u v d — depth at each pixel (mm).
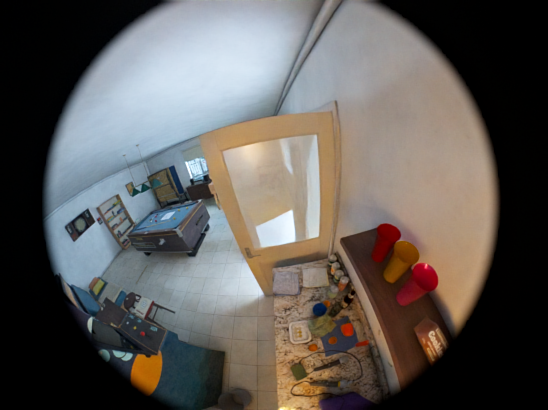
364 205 577
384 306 221
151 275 2030
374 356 287
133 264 2303
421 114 164
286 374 356
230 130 680
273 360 844
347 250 438
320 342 499
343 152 683
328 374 305
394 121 272
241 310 1470
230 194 872
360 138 491
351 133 549
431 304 139
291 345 520
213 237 3017
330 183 878
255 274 1333
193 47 357
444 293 113
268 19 269
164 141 2769
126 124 800
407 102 190
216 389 439
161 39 187
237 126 673
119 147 1239
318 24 266
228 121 3407
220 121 3063
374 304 244
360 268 355
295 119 672
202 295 1698
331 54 390
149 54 235
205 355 668
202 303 1569
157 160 4649
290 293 834
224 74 821
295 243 1135
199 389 318
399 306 198
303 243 1139
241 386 549
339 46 306
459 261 95
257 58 672
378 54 176
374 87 284
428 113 141
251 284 1839
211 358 704
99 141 641
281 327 638
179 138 3344
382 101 283
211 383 463
